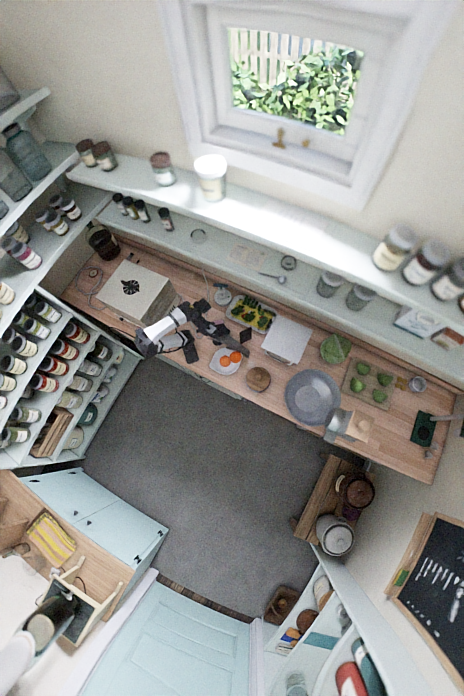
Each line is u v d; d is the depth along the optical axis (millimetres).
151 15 379
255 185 781
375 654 565
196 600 1634
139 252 1614
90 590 1028
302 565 1734
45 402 1411
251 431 2085
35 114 790
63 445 1644
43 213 1010
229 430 2088
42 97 643
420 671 570
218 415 2128
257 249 1033
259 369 1272
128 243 1618
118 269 1269
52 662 700
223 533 1825
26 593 864
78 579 1046
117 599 1022
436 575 742
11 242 917
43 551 1065
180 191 802
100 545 1178
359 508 1437
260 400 1306
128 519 1597
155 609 1357
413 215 609
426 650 579
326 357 1289
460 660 507
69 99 680
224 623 1469
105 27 425
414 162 487
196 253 1028
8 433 1179
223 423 2106
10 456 1295
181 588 1667
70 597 760
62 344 1356
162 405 2153
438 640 559
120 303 1203
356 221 725
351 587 1124
